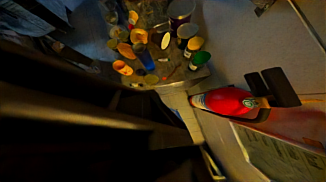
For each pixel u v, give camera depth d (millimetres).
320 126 172
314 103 169
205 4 345
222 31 314
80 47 1803
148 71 535
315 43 145
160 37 425
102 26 1733
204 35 421
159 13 549
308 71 162
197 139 1249
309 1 137
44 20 1595
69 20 1923
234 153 554
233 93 246
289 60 180
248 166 456
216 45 367
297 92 186
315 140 185
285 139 225
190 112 1295
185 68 493
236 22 255
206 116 830
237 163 563
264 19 195
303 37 154
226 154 687
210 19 348
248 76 184
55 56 197
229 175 796
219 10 295
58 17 1631
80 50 1796
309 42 150
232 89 263
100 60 1680
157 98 94
